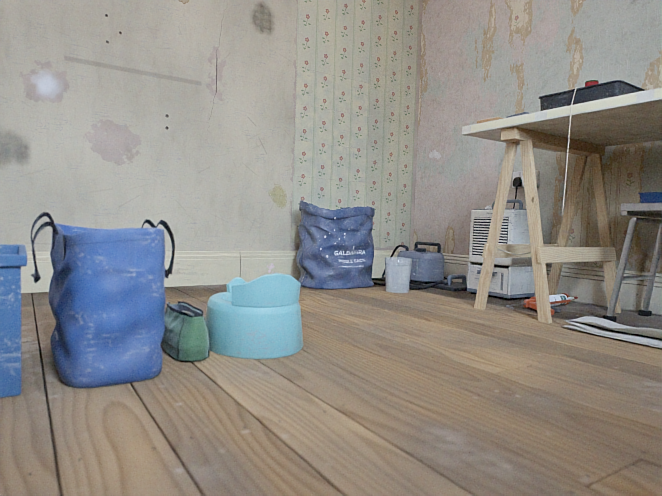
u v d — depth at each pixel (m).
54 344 1.094
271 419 0.866
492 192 2.869
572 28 2.453
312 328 1.627
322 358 1.270
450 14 3.148
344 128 3.068
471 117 3.002
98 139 2.308
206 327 1.225
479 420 0.892
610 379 1.168
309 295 2.364
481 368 1.226
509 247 2.167
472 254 2.584
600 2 2.335
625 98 1.536
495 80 2.850
